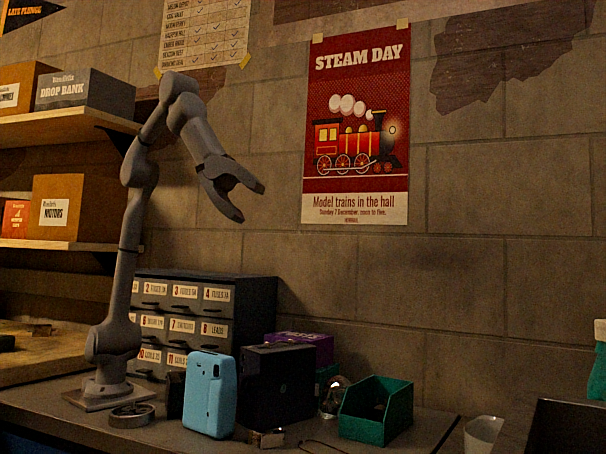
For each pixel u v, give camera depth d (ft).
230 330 4.621
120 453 2.934
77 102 4.896
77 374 4.274
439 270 3.888
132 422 3.082
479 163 3.875
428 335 3.850
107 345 3.591
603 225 3.443
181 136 3.376
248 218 4.752
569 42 3.717
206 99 5.209
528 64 3.824
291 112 4.717
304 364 3.395
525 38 3.863
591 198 3.500
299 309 4.370
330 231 4.351
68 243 4.484
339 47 4.582
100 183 4.901
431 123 4.094
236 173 3.199
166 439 2.922
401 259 4.034
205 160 3.272
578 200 3.534
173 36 5.559
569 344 3.425
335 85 4.540
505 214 3.735
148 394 3.678
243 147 4.905
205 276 4.085
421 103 4.158
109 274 5.213
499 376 3.588
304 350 3.404
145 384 4.061
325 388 3.507
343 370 4.110
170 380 3.347
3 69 5.495
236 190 4.864
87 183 4.762
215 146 3.314
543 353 3.487
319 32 4.710
